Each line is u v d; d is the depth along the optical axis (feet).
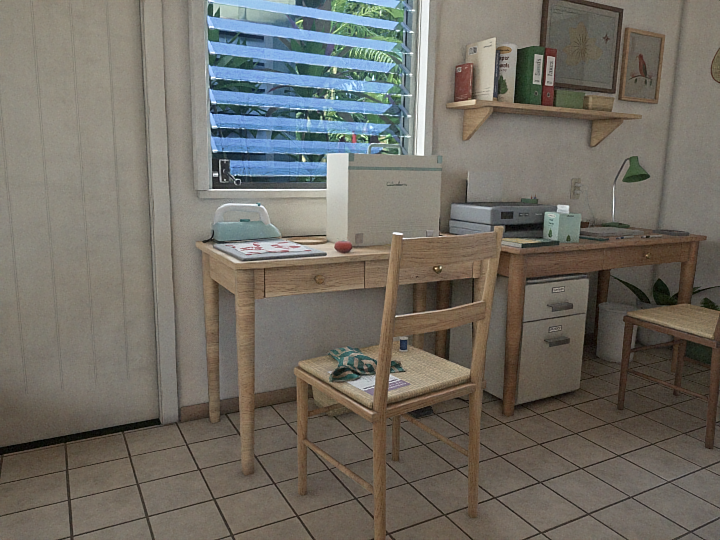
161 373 7.524
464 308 5.115
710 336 7.131
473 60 8.847
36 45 6.401
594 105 9.757
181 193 7.298
